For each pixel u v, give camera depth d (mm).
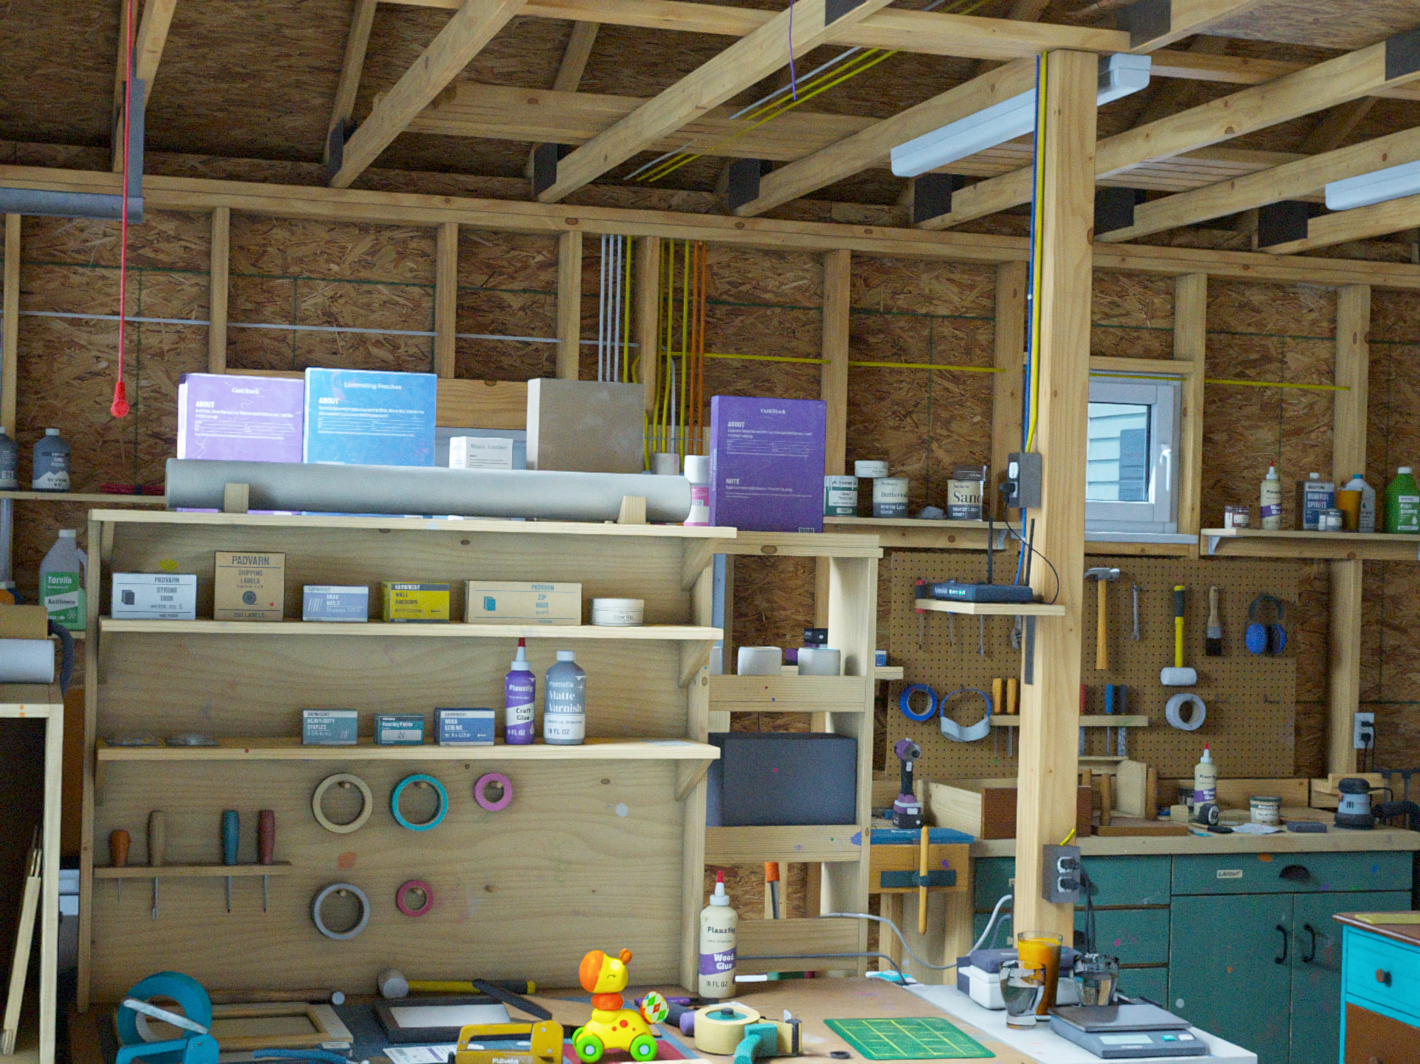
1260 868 6589
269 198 6389
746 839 4299
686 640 4123
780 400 4356
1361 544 7400
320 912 3984
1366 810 6795
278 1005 3798
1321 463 7537
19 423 6336
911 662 6945
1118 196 7048
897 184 7137
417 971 4035
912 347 7108
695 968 4105
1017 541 7068
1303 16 4431
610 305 6714
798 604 7011
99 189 6254
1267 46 6680
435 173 6665
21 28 6029
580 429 4236
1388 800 7292
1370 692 7603
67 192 4876
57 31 6055
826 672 4402
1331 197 5865
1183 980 6521
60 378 6367
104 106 6366
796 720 7014
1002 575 7029
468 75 6410
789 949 4327
